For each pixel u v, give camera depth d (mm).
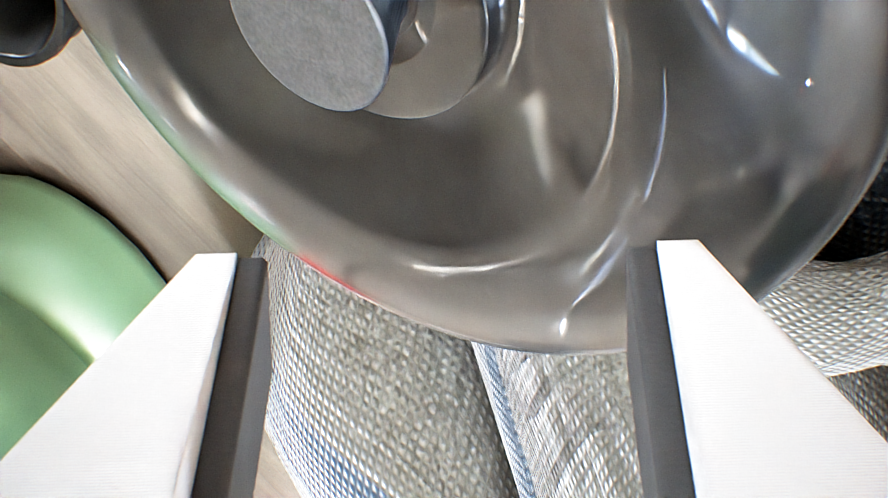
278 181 313
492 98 291
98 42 318
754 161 275
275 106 308
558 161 288
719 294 158
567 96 282
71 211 518
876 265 365
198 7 305
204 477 142
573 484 422
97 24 314
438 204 303
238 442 147
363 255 313
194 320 157
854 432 137
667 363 152
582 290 297
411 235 307
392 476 430
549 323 305
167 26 307
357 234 311
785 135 273
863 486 131
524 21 281
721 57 267
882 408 408
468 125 295
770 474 132
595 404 432
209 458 144
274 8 282
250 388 155
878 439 136
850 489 130
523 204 295
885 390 408
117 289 515
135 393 146
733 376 145
